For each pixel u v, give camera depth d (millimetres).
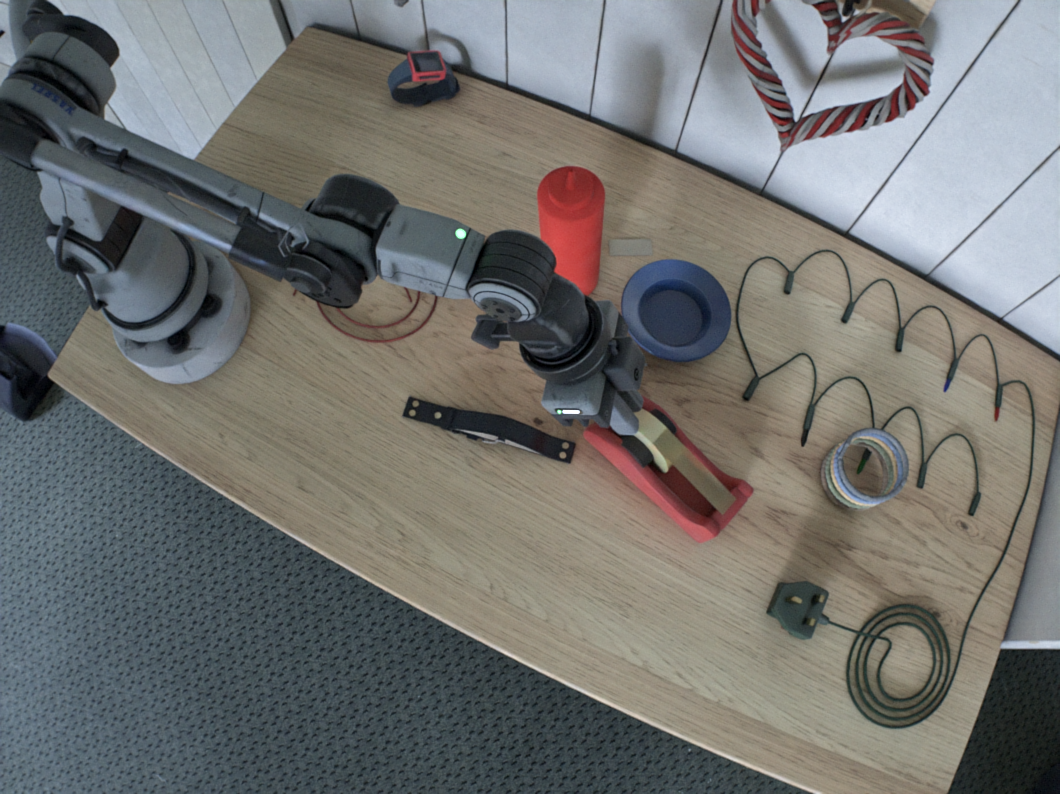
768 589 621
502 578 626
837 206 711
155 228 546
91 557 1354
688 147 752
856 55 526
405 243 374
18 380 1392
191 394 678
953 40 456
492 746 1257
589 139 767
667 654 605
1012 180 540
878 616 612
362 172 755
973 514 632
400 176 752
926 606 613
